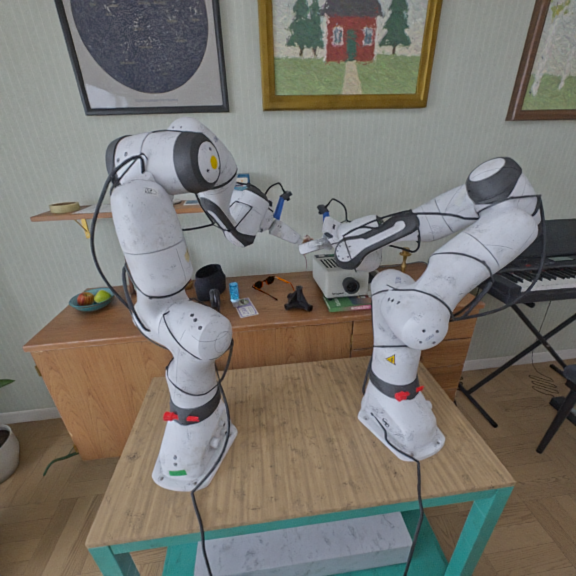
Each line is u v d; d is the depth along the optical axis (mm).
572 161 1401
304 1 1022
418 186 1361
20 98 1055
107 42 1008
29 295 1354
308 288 1270
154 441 766
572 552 1053
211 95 1106
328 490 645
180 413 678
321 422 802
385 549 877
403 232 801
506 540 1090
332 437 760
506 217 592
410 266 1455
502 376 1834
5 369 1495
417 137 1272
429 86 1164
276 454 723
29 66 1022
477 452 712
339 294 1110
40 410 1619
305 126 1202
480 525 718
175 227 529
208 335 563
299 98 1130
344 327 1086
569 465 1329
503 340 1827
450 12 1103
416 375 756
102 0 963
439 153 1311
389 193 1359
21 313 1384
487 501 688
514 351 1878
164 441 683
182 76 1072
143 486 665
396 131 1252
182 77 1073
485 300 1681
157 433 787
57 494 1286
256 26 1051
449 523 1144
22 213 1210
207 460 691
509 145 1334
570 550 1058
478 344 1815
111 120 1115
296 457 715
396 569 912
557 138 1347
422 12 1075
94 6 967
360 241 863
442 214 690
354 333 1103
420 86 1163
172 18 1002
